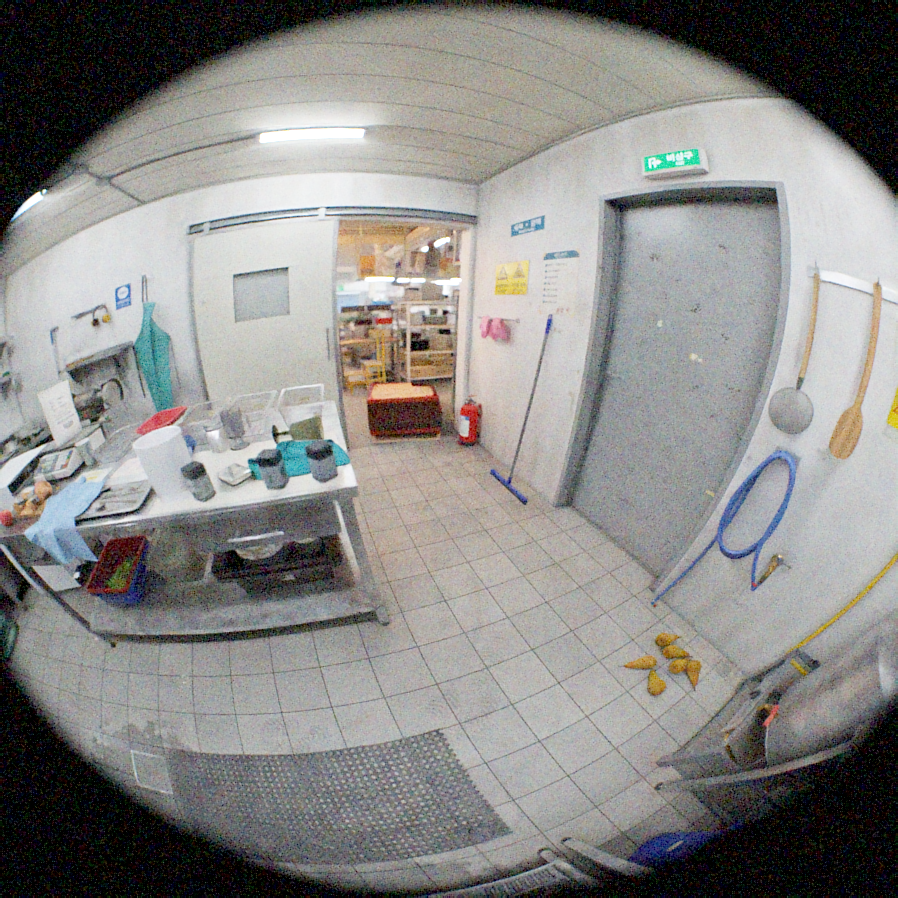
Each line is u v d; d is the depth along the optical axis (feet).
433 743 2.079
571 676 2.943
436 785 1.530
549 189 3.964
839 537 1.548
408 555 5.014
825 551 1.691
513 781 1.589
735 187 1.466
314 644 3.219
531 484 7.027
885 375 0.942
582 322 4.597
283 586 3.407
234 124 1.399
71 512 1.290
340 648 3.234
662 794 0.969
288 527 2.340
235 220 4.102
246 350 5.873
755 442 2.542
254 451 2.719
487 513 6.177
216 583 3.209
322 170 4.141
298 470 2.428
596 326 4.393
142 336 4.386
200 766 0.921
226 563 3.007
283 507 2.129
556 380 5.566
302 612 3.105
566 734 2.148
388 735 2.143
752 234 1.837
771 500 2.397
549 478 6.372
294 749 1.698
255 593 3.224
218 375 5.827
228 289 4.926
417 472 7.541
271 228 4.560
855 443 1.297
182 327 4.911
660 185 2.276
